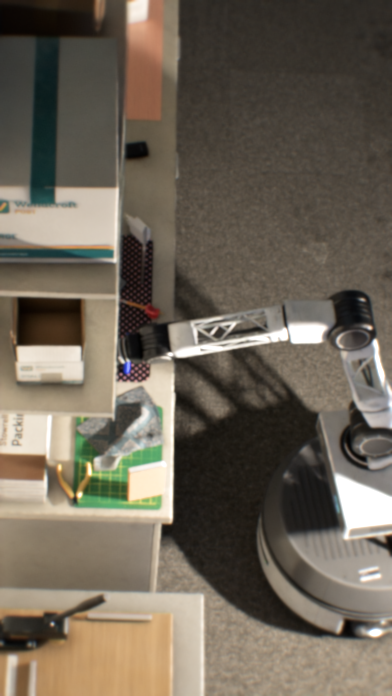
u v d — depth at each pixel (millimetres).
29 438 3803
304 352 5154
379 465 4128
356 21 6027
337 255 5385
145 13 4745
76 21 3273
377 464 4122
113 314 3624
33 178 2939
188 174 5553
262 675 4519
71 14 3256
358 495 4105
